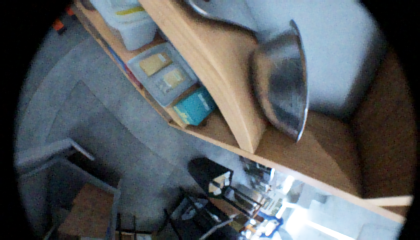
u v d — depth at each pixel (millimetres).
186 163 1139
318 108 117
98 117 239
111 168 420
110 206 203
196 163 1097
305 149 118
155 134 766
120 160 507
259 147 189
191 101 295
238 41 63
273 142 175
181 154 1054
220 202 1653
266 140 189
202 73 81
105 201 189
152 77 233
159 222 968
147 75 209
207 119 383
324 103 89
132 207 608
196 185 1380
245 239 551
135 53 110
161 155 871
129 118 509
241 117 118
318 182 71
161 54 184
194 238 795
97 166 279
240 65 84
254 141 168
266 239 2721
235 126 146
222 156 1610
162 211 997
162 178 933
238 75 88
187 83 365
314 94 102
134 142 610
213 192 966
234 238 532
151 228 837
